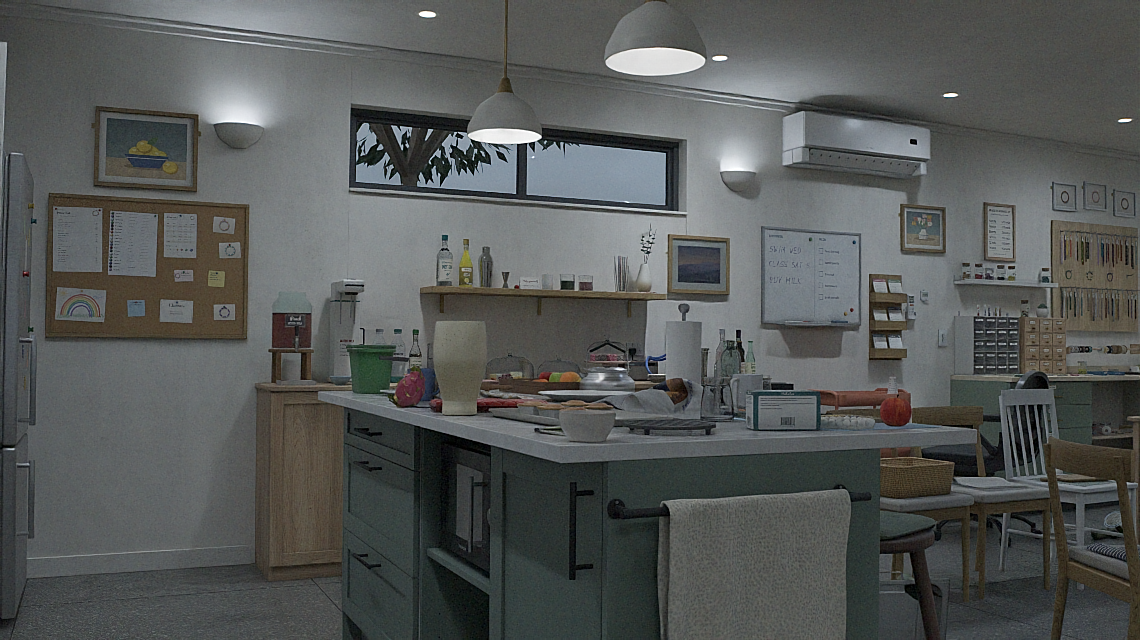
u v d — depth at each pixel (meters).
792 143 6.218
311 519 4.620
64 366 4.597
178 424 4.801
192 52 4.860
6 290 3.714
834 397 5.878
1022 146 7.218
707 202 6.075
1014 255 7.131
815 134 6.147
